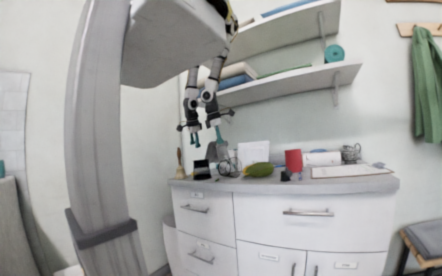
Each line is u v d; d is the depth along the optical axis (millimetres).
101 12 205
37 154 548
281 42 925
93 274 163
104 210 212
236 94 920
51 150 622
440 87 377
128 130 1074
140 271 236
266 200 566
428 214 466
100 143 219
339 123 819
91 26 193
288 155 694
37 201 517
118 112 248
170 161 1395
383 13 567
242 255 626
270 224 558
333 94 825
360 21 671
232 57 1104
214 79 672
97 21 201
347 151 654
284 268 523
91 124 207
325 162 726
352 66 548
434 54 355
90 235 178
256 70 1098
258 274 584
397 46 558
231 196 648
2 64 318
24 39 409
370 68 685
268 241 562
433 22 340
